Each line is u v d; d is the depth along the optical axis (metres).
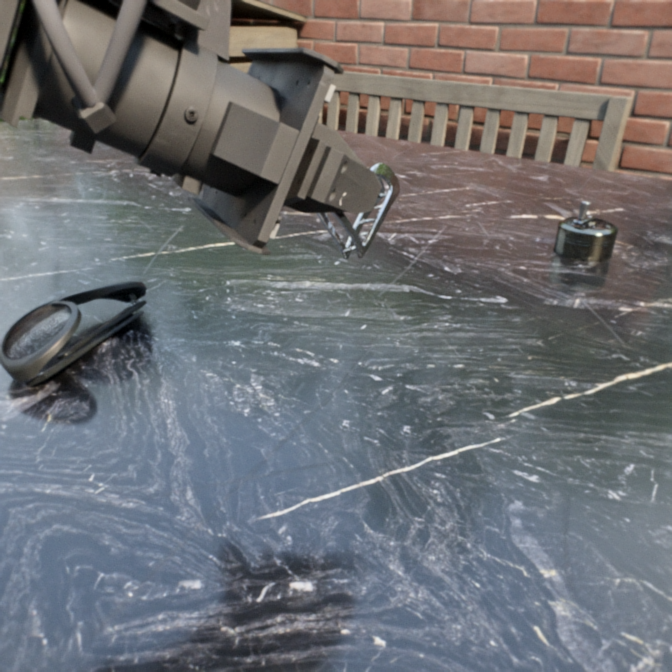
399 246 0.744
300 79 0.291
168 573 0.306
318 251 0.721
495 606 0.294
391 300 0.603
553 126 1.950
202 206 0.352
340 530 0.334
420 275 0.663
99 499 0.351
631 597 0.301
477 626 0.284
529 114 2.059
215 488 0.361
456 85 2.109
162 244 0.729
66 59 0.237
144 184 0.971
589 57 1.895
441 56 2.185
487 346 0.524
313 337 0.530
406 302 0.600
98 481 0.364
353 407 0.438
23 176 0.991
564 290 0.635
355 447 0.397
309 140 0.298
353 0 2.333
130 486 0.361
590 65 1.898
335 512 0.346
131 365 0.482
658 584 0.309
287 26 2.477
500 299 0.611
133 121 0.277
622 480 0.376
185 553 0.317
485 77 2.113
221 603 0.292
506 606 0.294
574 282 0.655
